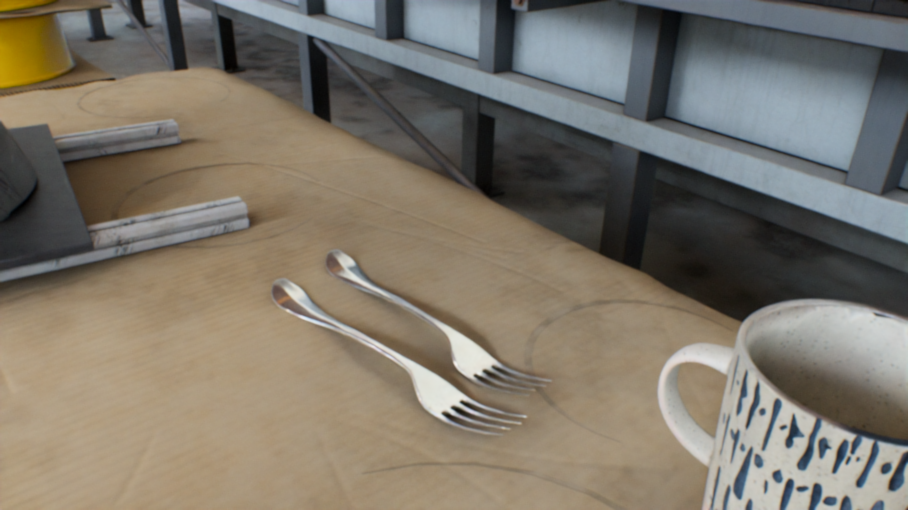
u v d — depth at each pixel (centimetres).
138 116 80.7
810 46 123.7
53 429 36.7
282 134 76.0
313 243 54.7
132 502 32.6
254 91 90.4
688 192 258.3
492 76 178.9
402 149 293.0
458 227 57.3
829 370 30.9
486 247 54.4
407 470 34.5
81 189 63.0
